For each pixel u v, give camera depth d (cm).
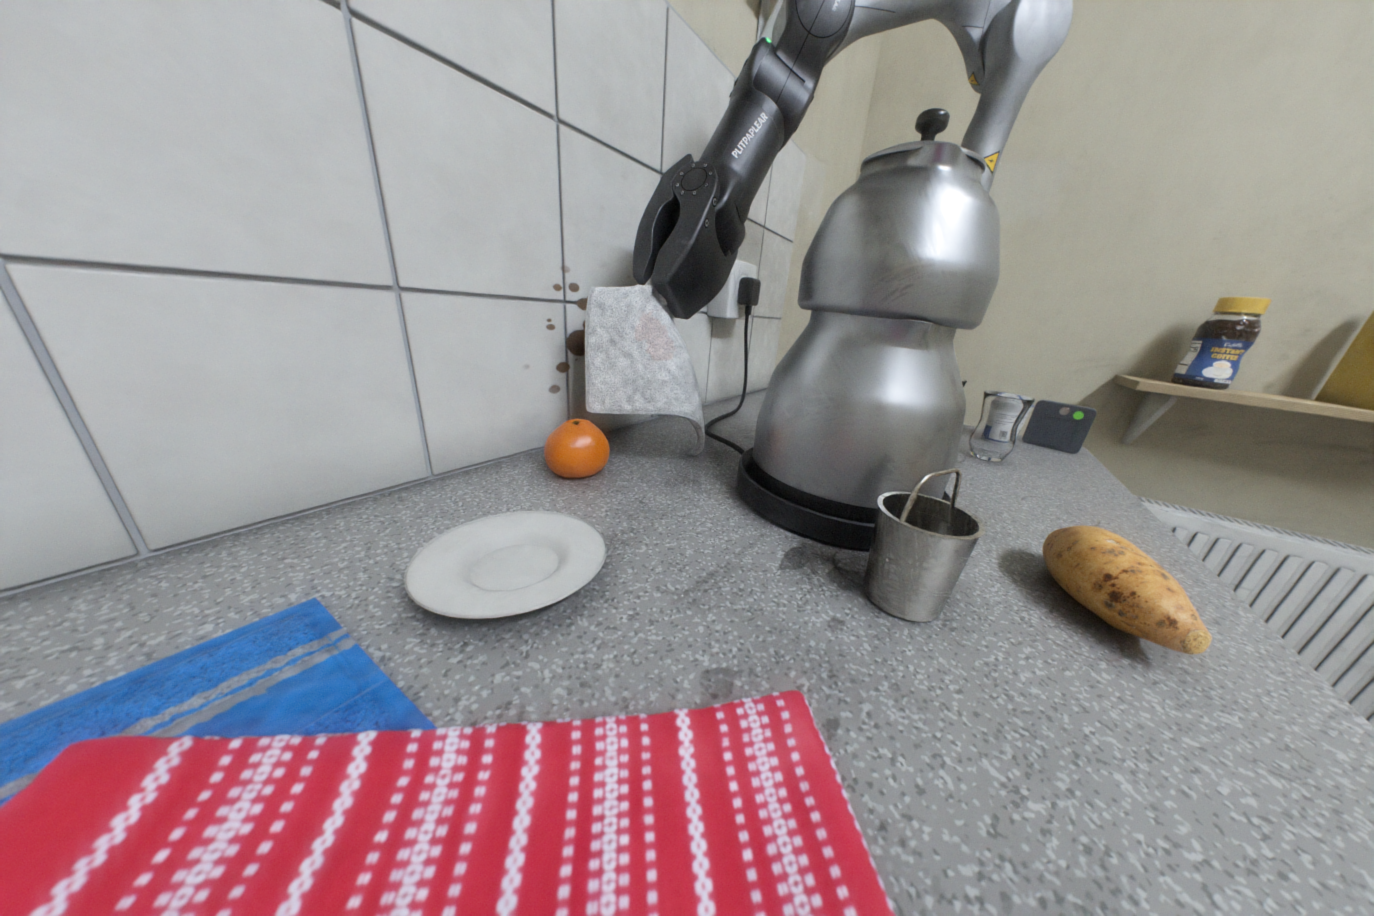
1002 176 94.0
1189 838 14.9
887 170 27.7
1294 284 77.5
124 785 11.3
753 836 12.3
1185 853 14.5
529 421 41.8
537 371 41.1
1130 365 91.9
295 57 22.6
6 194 17.0
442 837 11.5
